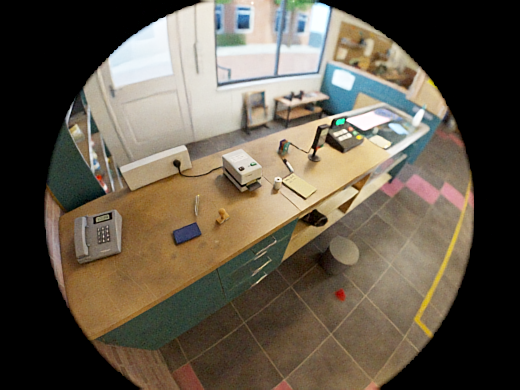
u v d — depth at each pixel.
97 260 0.709
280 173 1.143
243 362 1.254
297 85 3.475
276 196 1.016
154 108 2.287
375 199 2.435
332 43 3.210
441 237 2.099
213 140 3.048
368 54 3.973
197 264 0.744
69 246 0.729
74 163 0.807
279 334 1.392
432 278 1.741
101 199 0.915
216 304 1.255
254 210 0.942
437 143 3.899
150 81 2.039
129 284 0.666
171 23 1.704
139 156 2.577
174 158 1.006
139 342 0.895
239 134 3.223
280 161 1.221
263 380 1.186
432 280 1.726
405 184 2.710
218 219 0.871
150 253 0.755
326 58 3.403
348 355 1.307
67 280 0.632
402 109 2.767
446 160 3.420
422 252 1.945
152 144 2.588
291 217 0.931
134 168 0.897
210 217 0.896
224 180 1.068
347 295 1.616
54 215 0.780
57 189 0.809
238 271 1.071
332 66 3.412
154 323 0.845
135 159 2.566
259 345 1.335
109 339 0.678
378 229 2.116
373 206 2.348
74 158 0.793
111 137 2.167
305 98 3.409
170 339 1.184
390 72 4.546
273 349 1.322
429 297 1.608
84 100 1.446
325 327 1.441
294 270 1.740
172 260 0.745
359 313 1.517
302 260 1.810
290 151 1.304
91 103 1.765
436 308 1.530
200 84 2.435
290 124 3.607
